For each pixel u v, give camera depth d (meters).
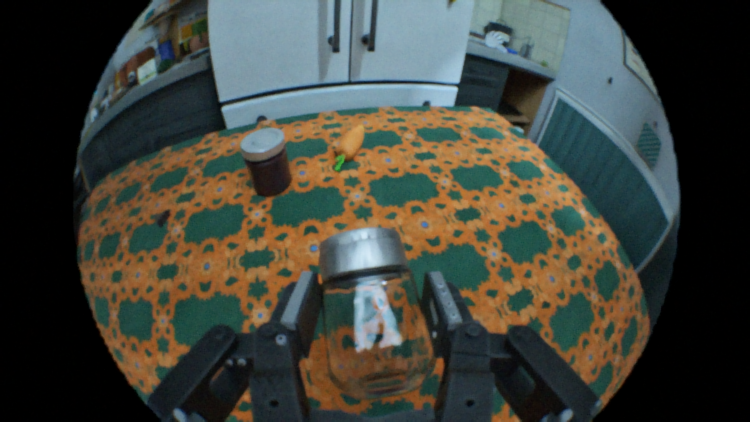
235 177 0.407
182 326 0.206
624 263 0.308
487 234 0.355
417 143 0.523
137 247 0.265
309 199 0.381
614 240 0.357
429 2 0.567
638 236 0.650
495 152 0.536
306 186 0.401
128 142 0.558
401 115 0.622
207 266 0.275
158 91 0.517
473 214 0.383
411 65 0.742
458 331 0.068
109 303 0.165
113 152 0.524
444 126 0.600
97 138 0.398
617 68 0.539
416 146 0.514
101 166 0.502
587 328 0.227
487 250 0.333
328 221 0.352
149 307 0.204
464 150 0.523
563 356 0.205
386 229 0.115
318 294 0.108
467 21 0.640
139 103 0.492
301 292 0.090
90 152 0.388
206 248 0.295
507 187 0.443
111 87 0.432
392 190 0.409
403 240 0.338
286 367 0.053
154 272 0.245
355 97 0.781
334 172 0.431
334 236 0.112
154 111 0.549
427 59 0.737
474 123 0.642
